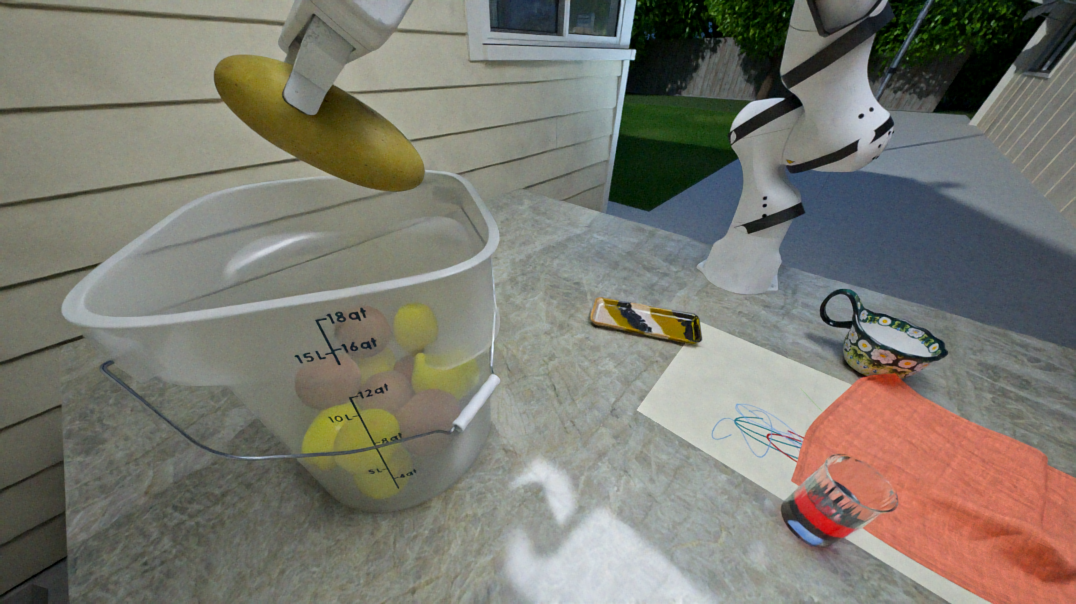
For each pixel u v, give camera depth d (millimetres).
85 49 648
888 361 543
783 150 638
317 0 164
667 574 365
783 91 10424
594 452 475
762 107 652
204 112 794
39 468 833
